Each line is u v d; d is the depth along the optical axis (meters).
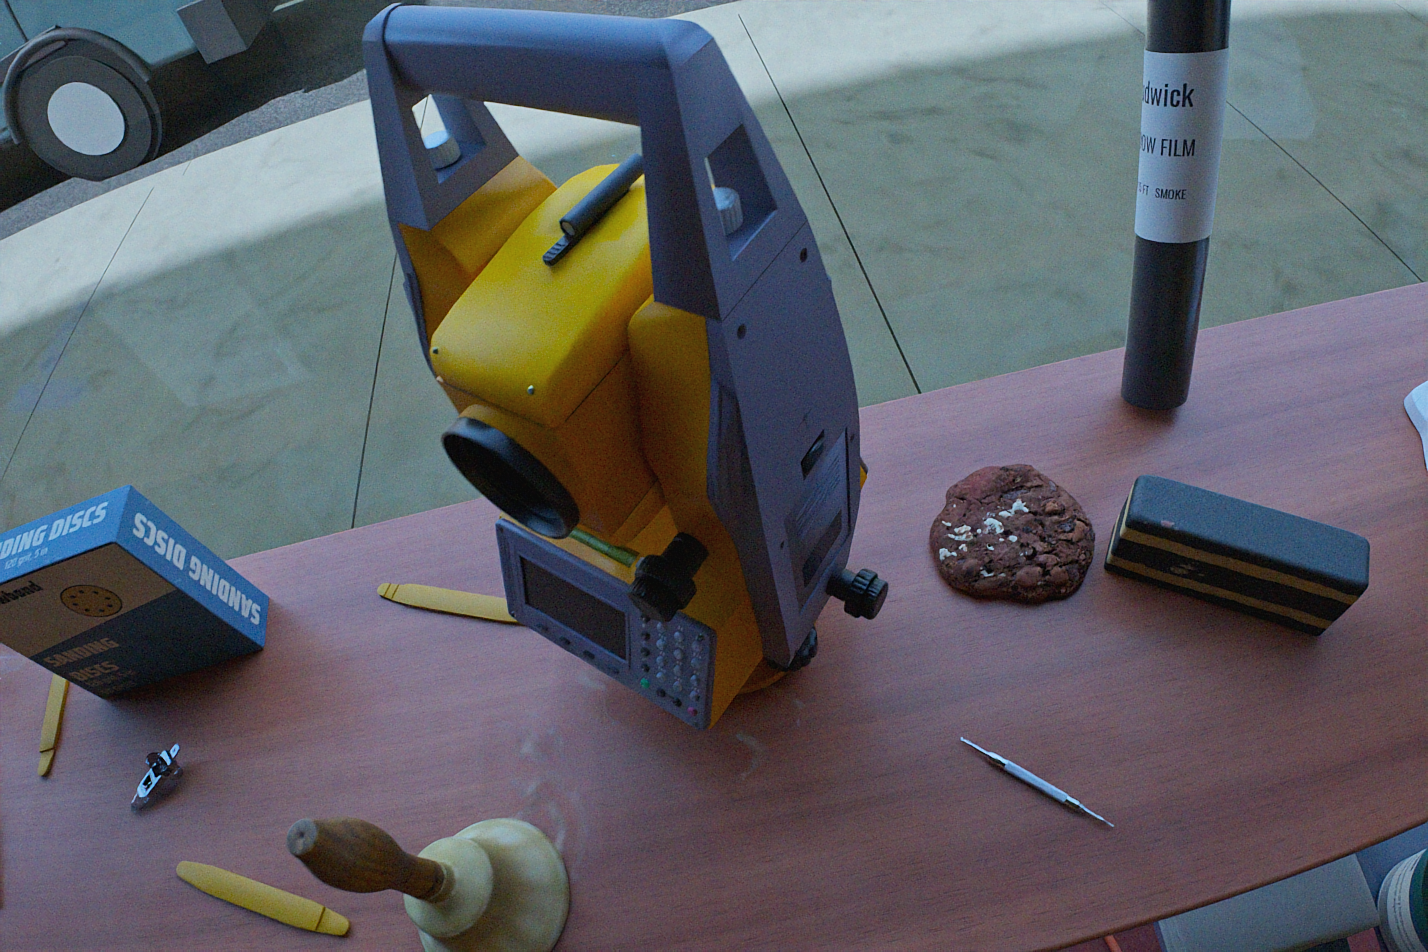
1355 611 0.384
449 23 0.191
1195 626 0.396
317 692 0.457
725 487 0.235
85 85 3.268
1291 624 0.381
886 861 0.356
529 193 0.264
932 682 0.403
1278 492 0.433
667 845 0.376
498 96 0.199
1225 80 0.353
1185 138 0.368
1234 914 0.538
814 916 0.347
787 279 0.216
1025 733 0.380
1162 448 0.464
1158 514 0.376
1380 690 0.358
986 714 0.389
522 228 0.247
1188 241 0.399
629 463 0.264
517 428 0.234
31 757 0.459
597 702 0.426
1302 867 0.320
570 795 0.398
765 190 0.200
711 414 0.220
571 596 0.344
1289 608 0.373
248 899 0.384
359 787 0.417
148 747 0.451
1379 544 0.402
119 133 3.511
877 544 0.457
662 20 0.164
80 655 0.436
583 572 0.327
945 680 0.403
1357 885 0.529
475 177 0.253
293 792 0.421
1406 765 0.334
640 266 0.229
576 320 0.222
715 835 0.376
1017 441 0.484
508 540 0.349
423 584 0.492
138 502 0.399
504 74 0.191
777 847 0.368
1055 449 0.476
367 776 0.421
